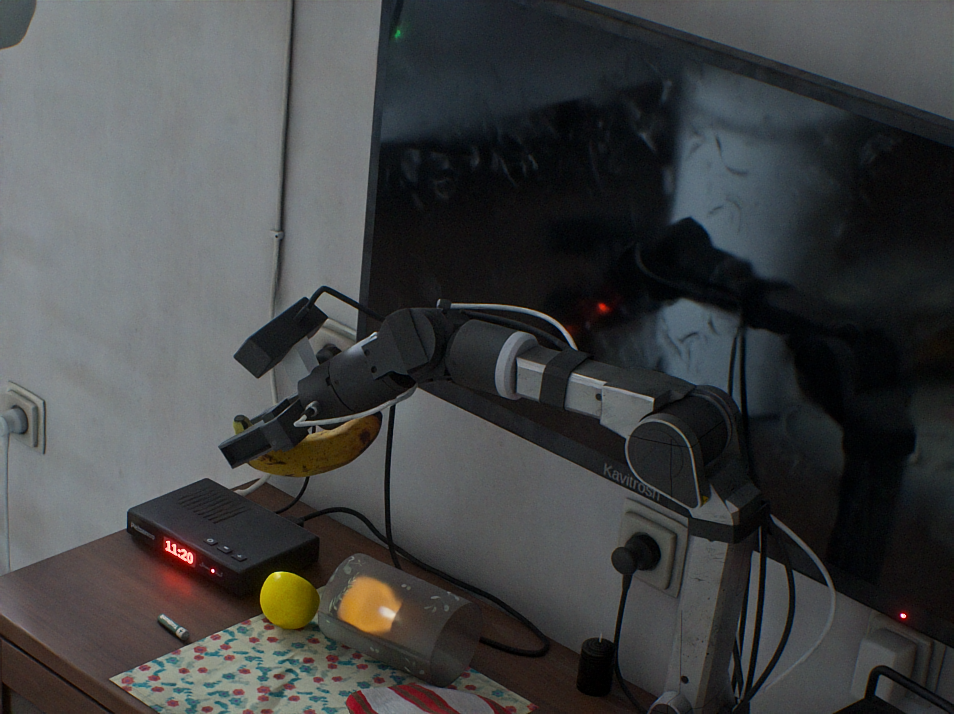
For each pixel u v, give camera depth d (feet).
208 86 7.906
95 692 6.947
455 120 6.570
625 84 6.048
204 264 8.233
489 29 6.356
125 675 6.955
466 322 6.020
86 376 9.022
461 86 6.509
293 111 7.613
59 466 9.372
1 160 9.012
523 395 5.928
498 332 5.959
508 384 5.926
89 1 8.266
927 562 5.780
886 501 5.822
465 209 6.654
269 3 7.534
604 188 6.223
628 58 6.011
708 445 5.655
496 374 5.922
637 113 6.049
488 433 7.389
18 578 7.457
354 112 7.391
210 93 7.909
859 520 5.909
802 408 5.940
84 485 9.274
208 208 8.116
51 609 7.292
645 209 6.136
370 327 7.131
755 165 5.806
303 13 7.425
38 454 9.465
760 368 6.006
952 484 5.645
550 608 7.423
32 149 8.826
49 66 8.575
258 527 7.646
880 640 6.253
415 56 6.609
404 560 7.743
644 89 6.004
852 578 5.987
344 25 7.297
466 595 7.552
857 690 6.327
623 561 6.883
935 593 5.790
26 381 9.364
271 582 7.210
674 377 5.790
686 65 5.871
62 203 8.784
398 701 6.820
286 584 7.184
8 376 9.457
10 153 8.949
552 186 6.367
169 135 8.155
